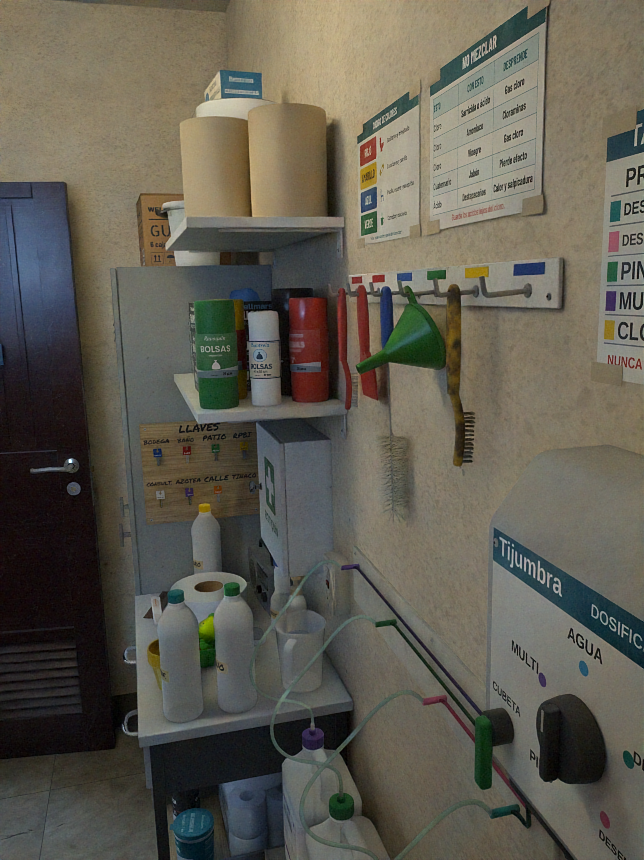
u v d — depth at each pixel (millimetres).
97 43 2481
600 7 625
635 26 585
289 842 1446
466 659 989
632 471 560
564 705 513
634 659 458
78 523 2603
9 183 2367
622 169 609
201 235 1482
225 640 1492
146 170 2593
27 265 2438
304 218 1354
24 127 2469
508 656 621
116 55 2503
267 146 1338
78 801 2511
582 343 685
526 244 768
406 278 1080
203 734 1489
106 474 2749
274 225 1342
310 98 1555
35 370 2505
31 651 2700
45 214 2397
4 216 2401
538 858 837
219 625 1491
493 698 654
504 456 847
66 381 2505
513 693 617
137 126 2560
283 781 1467
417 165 1023
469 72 855
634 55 589
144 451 2076
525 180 755
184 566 2181
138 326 2023
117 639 2874
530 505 604
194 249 1951
